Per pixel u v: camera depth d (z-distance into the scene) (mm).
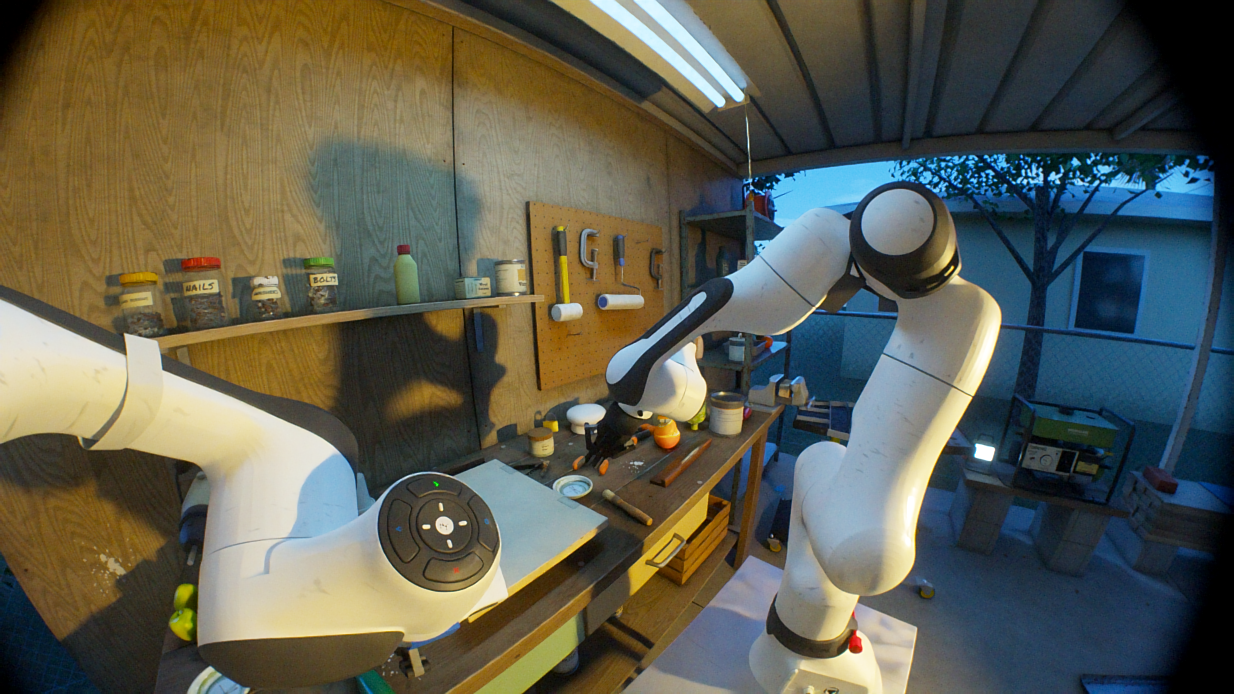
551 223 1131
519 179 1041
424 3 697
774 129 1847
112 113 326
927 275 260
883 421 313
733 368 1733
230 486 148
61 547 328
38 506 303
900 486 288
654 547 736
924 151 1531
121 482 424
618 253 1345
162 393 116
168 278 467
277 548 137
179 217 462
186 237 479
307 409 199
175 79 389
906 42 845
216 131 473
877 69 1079
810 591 380
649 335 517
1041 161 2009
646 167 1507
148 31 322
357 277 753
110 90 311
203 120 450
